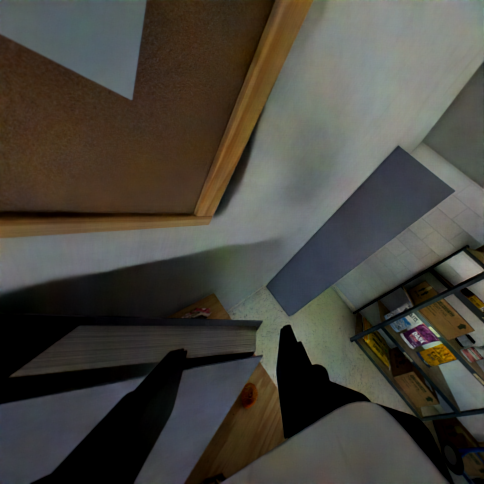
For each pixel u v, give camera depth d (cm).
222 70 10.3
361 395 5.4
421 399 145.0
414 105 48.0
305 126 21.2
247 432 31.0
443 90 59.2
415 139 106.9
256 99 12.7
